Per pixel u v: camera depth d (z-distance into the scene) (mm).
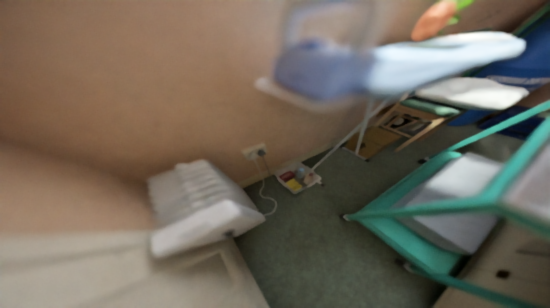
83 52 220
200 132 453
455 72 273
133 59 252
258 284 646
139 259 289
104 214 308
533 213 194
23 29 183
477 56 301
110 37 221
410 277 632
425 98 864
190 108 373
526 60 901
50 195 252
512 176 250
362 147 1115
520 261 508
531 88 1003
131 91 286
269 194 982
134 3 206
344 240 752
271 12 291
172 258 358
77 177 315
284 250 736
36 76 217
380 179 1015
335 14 356
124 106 301
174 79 305
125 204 371
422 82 232
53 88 235
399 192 717
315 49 190
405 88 217
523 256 517
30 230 204
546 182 219
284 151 883
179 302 303
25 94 226
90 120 293
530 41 865
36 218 218
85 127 298
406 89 221
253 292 568
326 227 805
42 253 188
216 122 451
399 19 468
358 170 1086
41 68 213
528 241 556
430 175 770
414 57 327
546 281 423
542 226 197
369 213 549
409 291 601
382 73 255
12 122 243
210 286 408
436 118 869
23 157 258
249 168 840
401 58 330
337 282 635
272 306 594
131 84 278
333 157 1204
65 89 242
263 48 340
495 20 812
